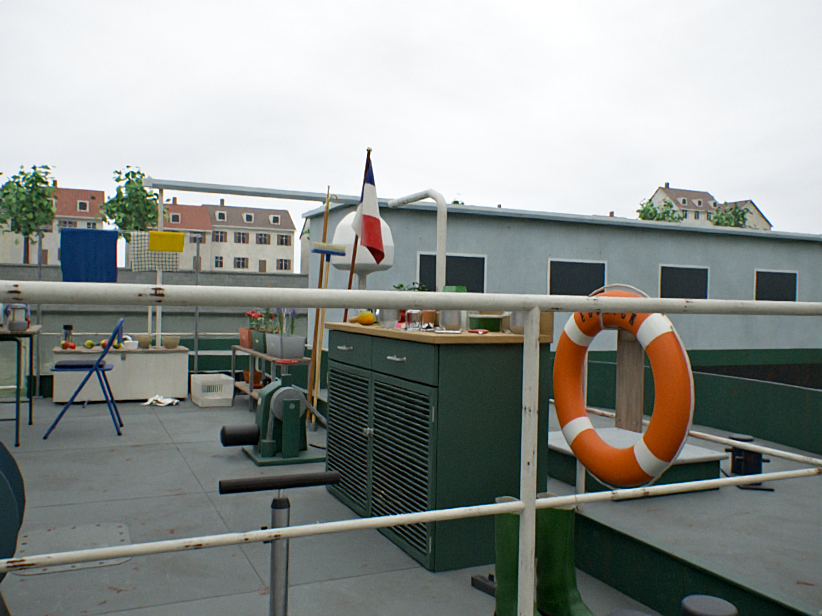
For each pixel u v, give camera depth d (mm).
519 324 2745
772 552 2872
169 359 6577
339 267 5925
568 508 2210
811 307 1665
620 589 2438
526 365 1359
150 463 4151
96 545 2773
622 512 3380
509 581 2104
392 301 1233
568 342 2524
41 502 3335
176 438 4892
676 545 2931
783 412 5131
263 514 3224
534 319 1354
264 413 4341
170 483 3720
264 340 5942
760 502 3605
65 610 2207
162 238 6739
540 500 1379
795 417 5019
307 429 5330
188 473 3937
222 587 2406
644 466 2180
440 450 2575
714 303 1541
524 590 1360
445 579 2516
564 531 2147
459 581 2501
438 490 2574
